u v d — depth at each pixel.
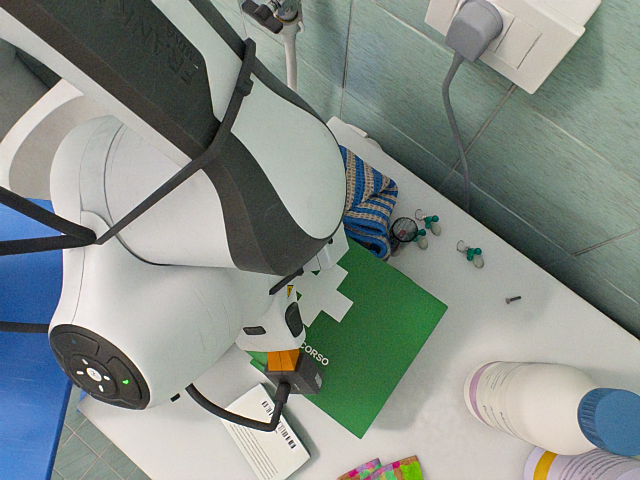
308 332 0.506
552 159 0.514
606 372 0.575
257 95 0.207
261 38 0.748
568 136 0.471
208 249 0.243
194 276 0.298
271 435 0.536
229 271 0.325
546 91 0.442
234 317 0.315
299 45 0.685
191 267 0.303
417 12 0.472
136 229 0.252
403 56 0.544
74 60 0.150
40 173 1.199
